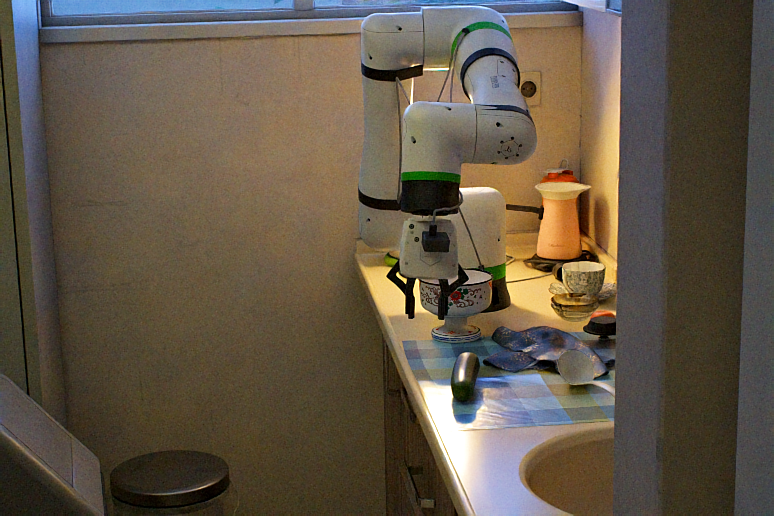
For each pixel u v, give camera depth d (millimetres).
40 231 3343
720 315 1056
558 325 3070
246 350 3745
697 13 1003
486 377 2748
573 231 3494
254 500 3841
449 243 2520
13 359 3214
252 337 3739
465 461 2352
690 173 1029
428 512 3054
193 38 3551
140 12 3573
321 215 3687
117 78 3552
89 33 3507
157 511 3387
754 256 933
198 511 3415
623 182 1131
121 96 3563
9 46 3060
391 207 3104
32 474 2658
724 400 1071
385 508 3889
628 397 1146
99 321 3684
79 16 3547
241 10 3599
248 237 3679
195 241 3666
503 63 2791
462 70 2829
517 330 3042
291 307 3733
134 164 3604
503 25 2934
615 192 3422
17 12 3121
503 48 2833
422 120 2579
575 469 2458
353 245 3715
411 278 2597
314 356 3770
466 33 2893
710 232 1040
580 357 2725
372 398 3814
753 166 928
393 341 2979
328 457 3838
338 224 3698
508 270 3520
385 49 2949
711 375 1066
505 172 3717
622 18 1112
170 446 3781
